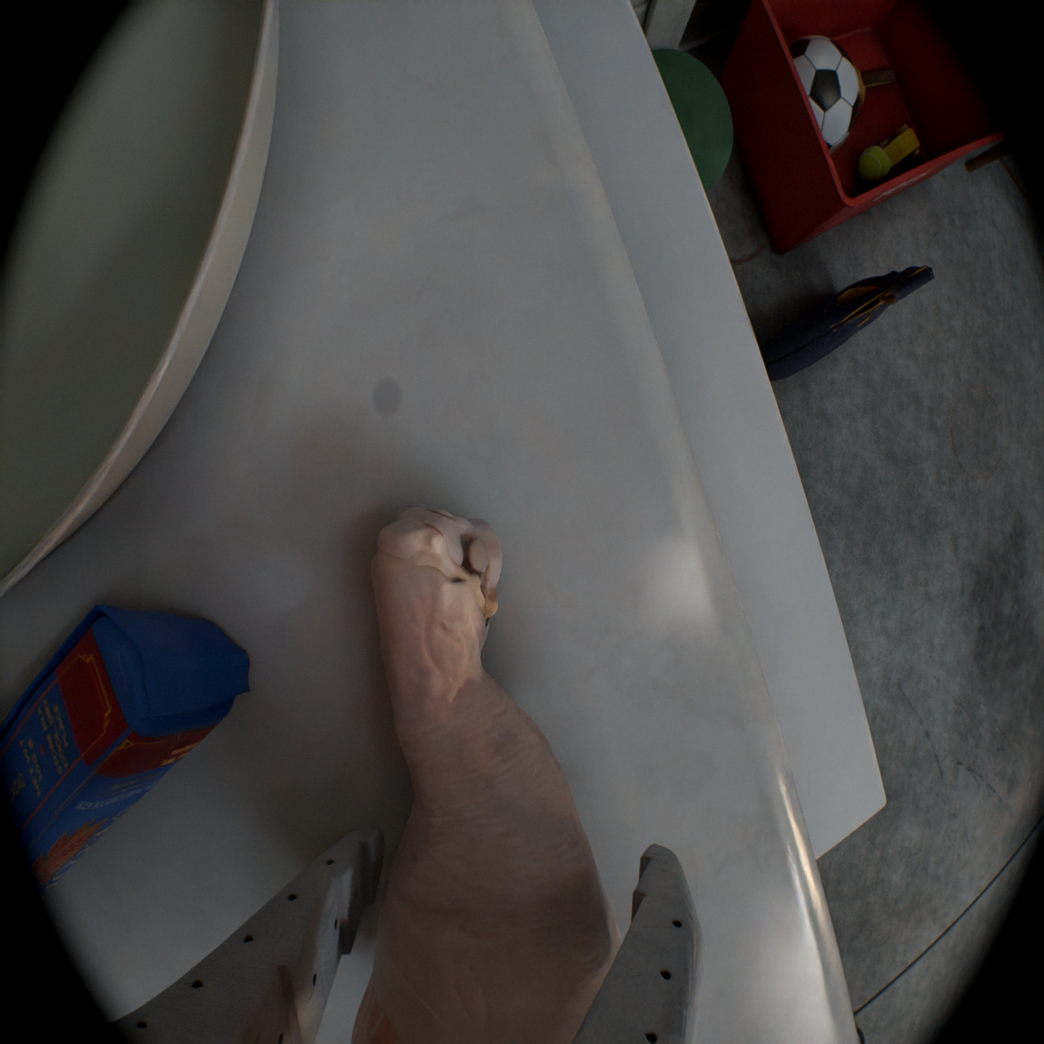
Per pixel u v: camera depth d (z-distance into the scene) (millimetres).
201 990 62
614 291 128
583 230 126
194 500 122
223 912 125
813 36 830
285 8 121
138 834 123
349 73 122
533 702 128
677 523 129
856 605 1019
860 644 1021
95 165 115
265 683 124
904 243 1011
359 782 126
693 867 131
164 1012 56
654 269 147
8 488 113
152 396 85
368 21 122
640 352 129
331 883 86
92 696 88
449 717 101
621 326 128
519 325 126
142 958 123
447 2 123
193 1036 54
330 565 125
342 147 123
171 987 61
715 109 793
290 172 122
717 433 148
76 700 87
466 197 125
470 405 126
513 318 126
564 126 127
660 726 130
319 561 124
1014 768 1055
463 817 94
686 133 791
